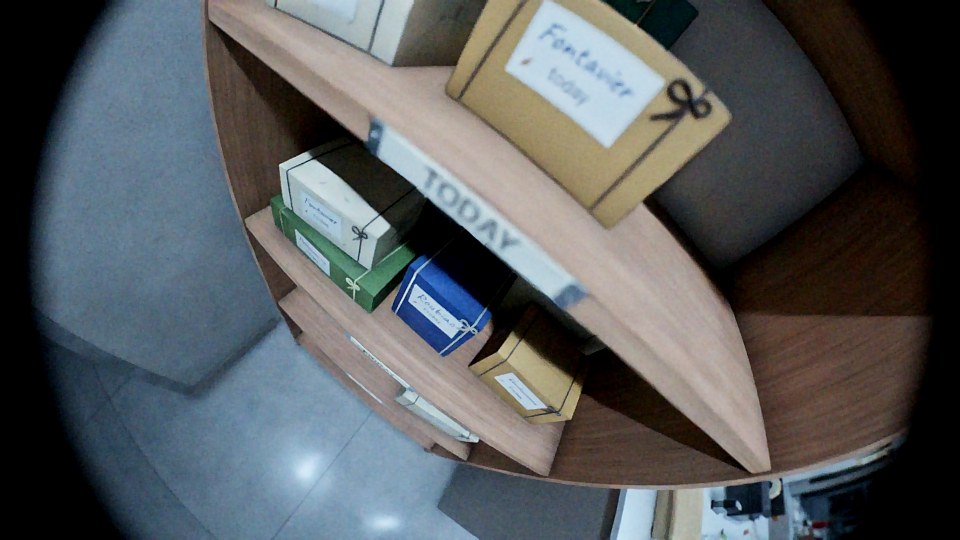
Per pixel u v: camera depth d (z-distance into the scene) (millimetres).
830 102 149
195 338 535
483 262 393
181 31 160
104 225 188
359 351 688
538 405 375
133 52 115
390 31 147
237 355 788
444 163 121
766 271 271
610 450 324
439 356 426
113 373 431
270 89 261
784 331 202
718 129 105
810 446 107
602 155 149
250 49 130
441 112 155
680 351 138
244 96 234
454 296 332
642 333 125
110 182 174
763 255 290
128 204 222
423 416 636
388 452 921
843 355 119
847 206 168
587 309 129
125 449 337
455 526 838
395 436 975
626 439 315
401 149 122
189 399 609
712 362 158
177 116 237
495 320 527
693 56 230
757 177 263
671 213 362
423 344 424
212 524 412
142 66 139
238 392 742
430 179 125
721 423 127
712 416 128
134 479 304
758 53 181
